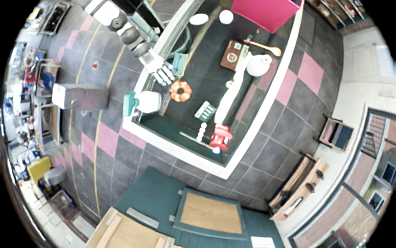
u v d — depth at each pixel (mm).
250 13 425
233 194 1784
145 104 467
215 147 584
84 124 1754
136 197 1147
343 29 738
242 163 1659
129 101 366
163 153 1713
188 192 1594
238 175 1703
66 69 1548
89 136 1794
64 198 2351
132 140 1715
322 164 1123
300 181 1473
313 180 1174
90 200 2302
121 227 720
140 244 667
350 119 941
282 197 1493
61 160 2142
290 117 1474
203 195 1615
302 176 1452
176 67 521
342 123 1015
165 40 540
